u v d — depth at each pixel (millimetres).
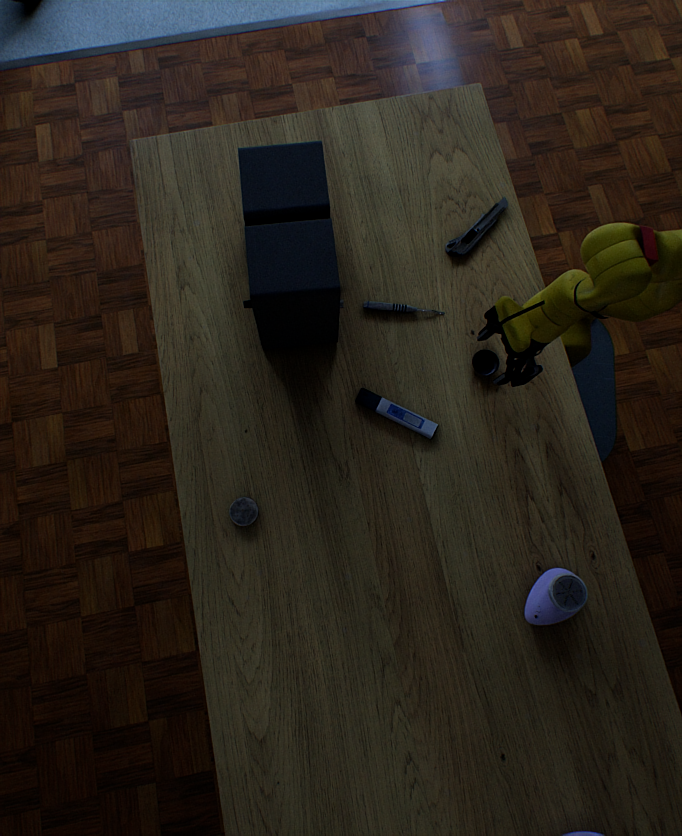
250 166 1026
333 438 1128
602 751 1001
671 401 1951
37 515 1845
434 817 975
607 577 1070
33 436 1906
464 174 1272
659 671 1032
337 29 2311
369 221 1243
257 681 1023
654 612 1789
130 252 2069
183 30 2304
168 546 1825
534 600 1024
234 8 2332
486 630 1046
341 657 1033
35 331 1994
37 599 1784
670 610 1791
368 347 1174
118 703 1716
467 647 1039
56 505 1853
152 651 1751
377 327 1185
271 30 2307
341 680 1024
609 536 1088
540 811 978
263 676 1025
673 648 1764
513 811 978
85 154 2164
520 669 1031
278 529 1086
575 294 888
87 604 1781
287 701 1016
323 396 1149
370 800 980
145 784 1665
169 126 2196
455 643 1041
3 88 2232
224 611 1050
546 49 2295
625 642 1043
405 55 2283
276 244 990
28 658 1743
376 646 1038
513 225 1243
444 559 1075
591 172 2162
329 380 1157
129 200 2119
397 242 1231
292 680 1024
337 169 1273
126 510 1851
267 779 986
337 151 1284
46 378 1954
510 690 1023
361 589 1061
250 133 1294
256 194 1013
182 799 1657
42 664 1740
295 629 1044
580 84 2256
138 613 1776
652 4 2352
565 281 909
